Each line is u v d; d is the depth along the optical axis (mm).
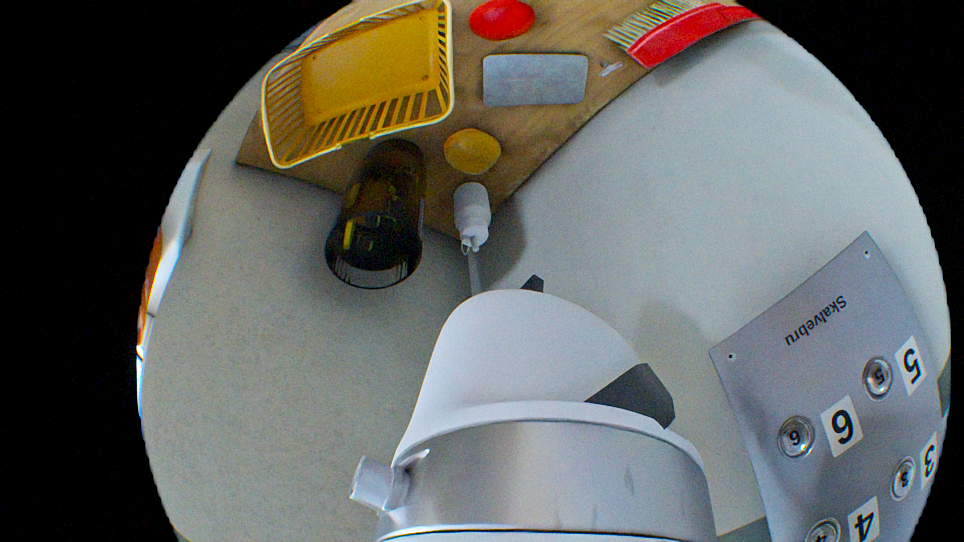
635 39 247
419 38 224
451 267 437
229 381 197
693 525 59
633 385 73
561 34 254
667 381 230
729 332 205
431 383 88
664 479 62
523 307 102
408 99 289
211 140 207
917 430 85
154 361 130
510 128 349
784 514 136
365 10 154
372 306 330
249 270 244
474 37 243
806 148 171
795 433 138
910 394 95
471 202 372
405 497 67
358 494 63
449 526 53
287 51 405
